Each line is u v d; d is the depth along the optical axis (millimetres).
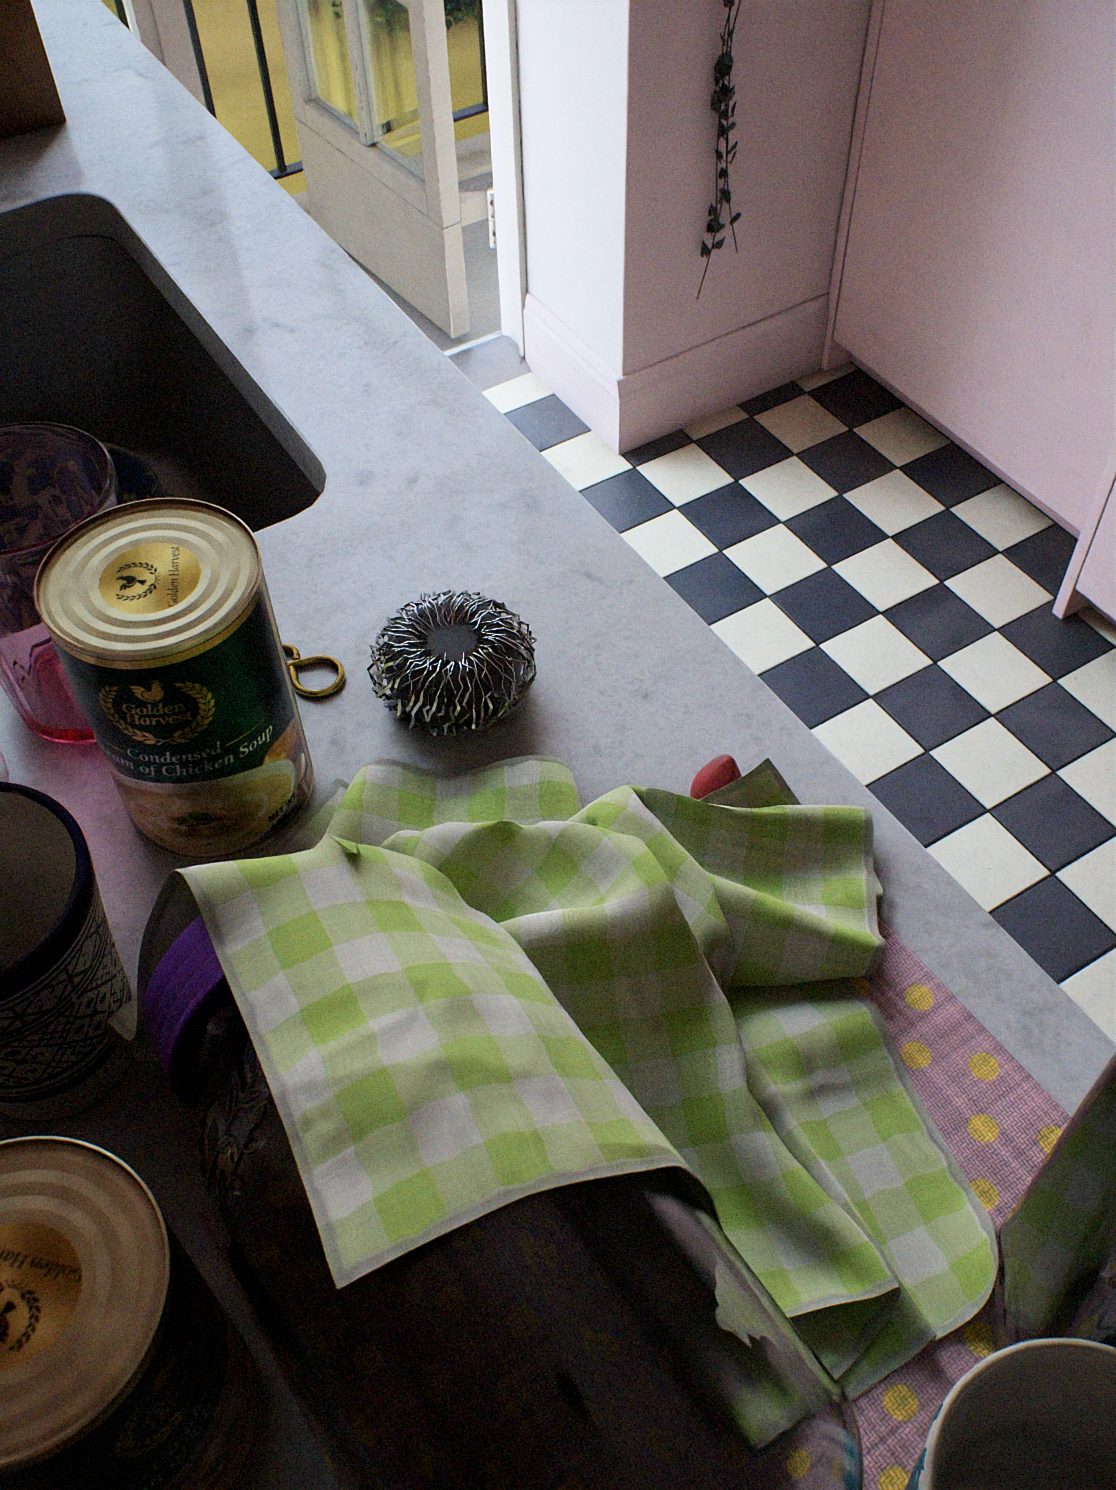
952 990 527
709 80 1753
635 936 485
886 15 1794
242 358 782
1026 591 1916
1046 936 1577
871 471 2077
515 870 531
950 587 1924
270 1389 443
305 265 839
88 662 480
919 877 558
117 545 509
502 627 607
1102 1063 507
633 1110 392
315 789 592
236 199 887
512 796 575
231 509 983
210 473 993
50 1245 350
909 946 539
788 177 1936
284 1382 444
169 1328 345
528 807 571
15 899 495
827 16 1786
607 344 2017
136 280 929
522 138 1970
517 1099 375
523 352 2241
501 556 678
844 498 2043
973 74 1714
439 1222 350
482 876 532
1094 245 1669
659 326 1994
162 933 454
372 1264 345
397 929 419
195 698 495
